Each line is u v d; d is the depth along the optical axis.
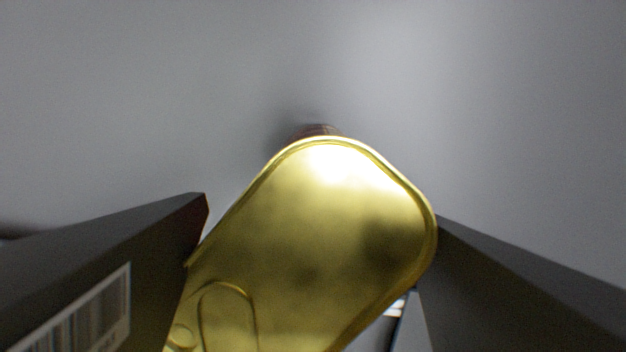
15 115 0.242
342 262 0.090
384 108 0.244
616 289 0.052
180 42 0.227
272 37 0.227
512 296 0.056
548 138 0.253
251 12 0.222
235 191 0.265
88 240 0.054
